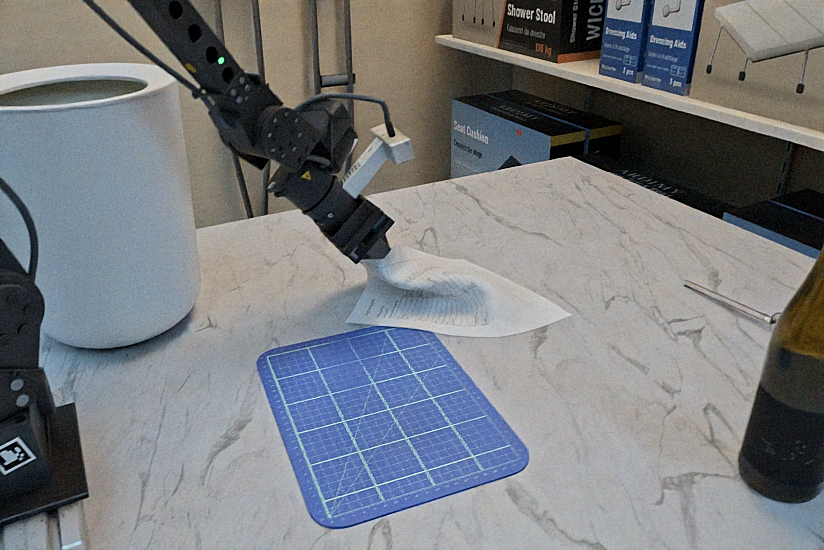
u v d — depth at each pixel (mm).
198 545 582
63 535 542
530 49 1672
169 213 794
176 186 799
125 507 621
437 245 1106
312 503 620
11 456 557
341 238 818
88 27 1687
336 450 681
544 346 846
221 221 2057
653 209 1231
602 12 1605
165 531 596
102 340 806
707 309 920
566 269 1028
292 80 1988
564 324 890
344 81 1989
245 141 722
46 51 1664
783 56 1115
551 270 1025
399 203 1269
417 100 2212
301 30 1943
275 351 837
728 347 839
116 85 874
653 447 684
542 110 1903
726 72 1213
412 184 2333
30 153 686
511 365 811
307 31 1952
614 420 721
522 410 737
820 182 1486
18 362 550
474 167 2017
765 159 1589
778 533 587
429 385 774
